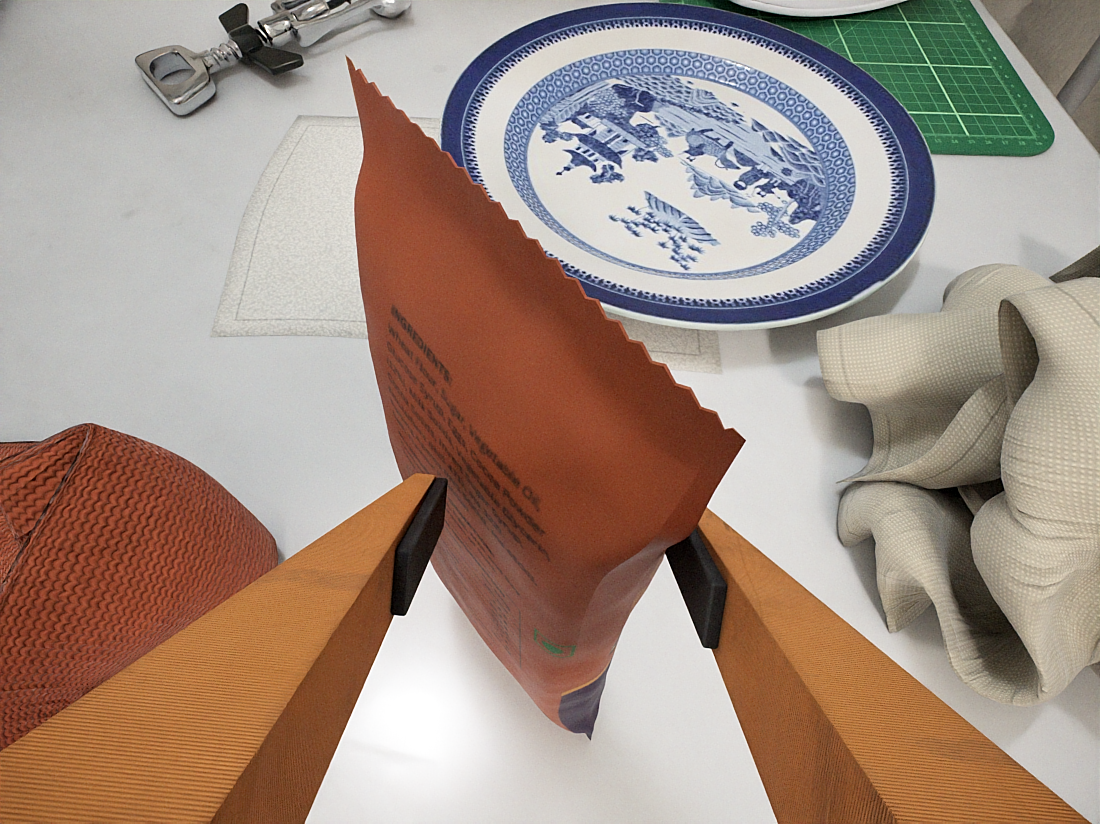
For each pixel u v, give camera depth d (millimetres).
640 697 244
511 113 386
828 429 307
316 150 390
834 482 293
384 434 295
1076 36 851
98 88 412
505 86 393
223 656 57
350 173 382
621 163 381
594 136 392
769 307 310
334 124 403
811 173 383
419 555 96
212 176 376
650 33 428
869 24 483
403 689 242
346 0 441
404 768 229
